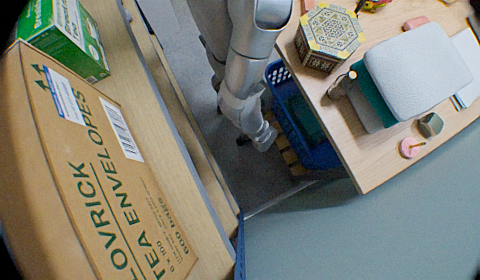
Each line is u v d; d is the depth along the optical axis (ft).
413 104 1.311
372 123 1.662
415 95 1.305
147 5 3.907
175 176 1.321
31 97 0.586
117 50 1.457
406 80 1.319
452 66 1.320
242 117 1.401
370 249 1.012
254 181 4.406
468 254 0.603
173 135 1.369
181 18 5.012
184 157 1.337
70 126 0.733
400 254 0.846
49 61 0.785
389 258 0.863
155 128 1.368
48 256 0.507
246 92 1.273
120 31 1.484
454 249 0.676
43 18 0.907
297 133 3.228
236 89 1.244
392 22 1.934
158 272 0.781
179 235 1.180
